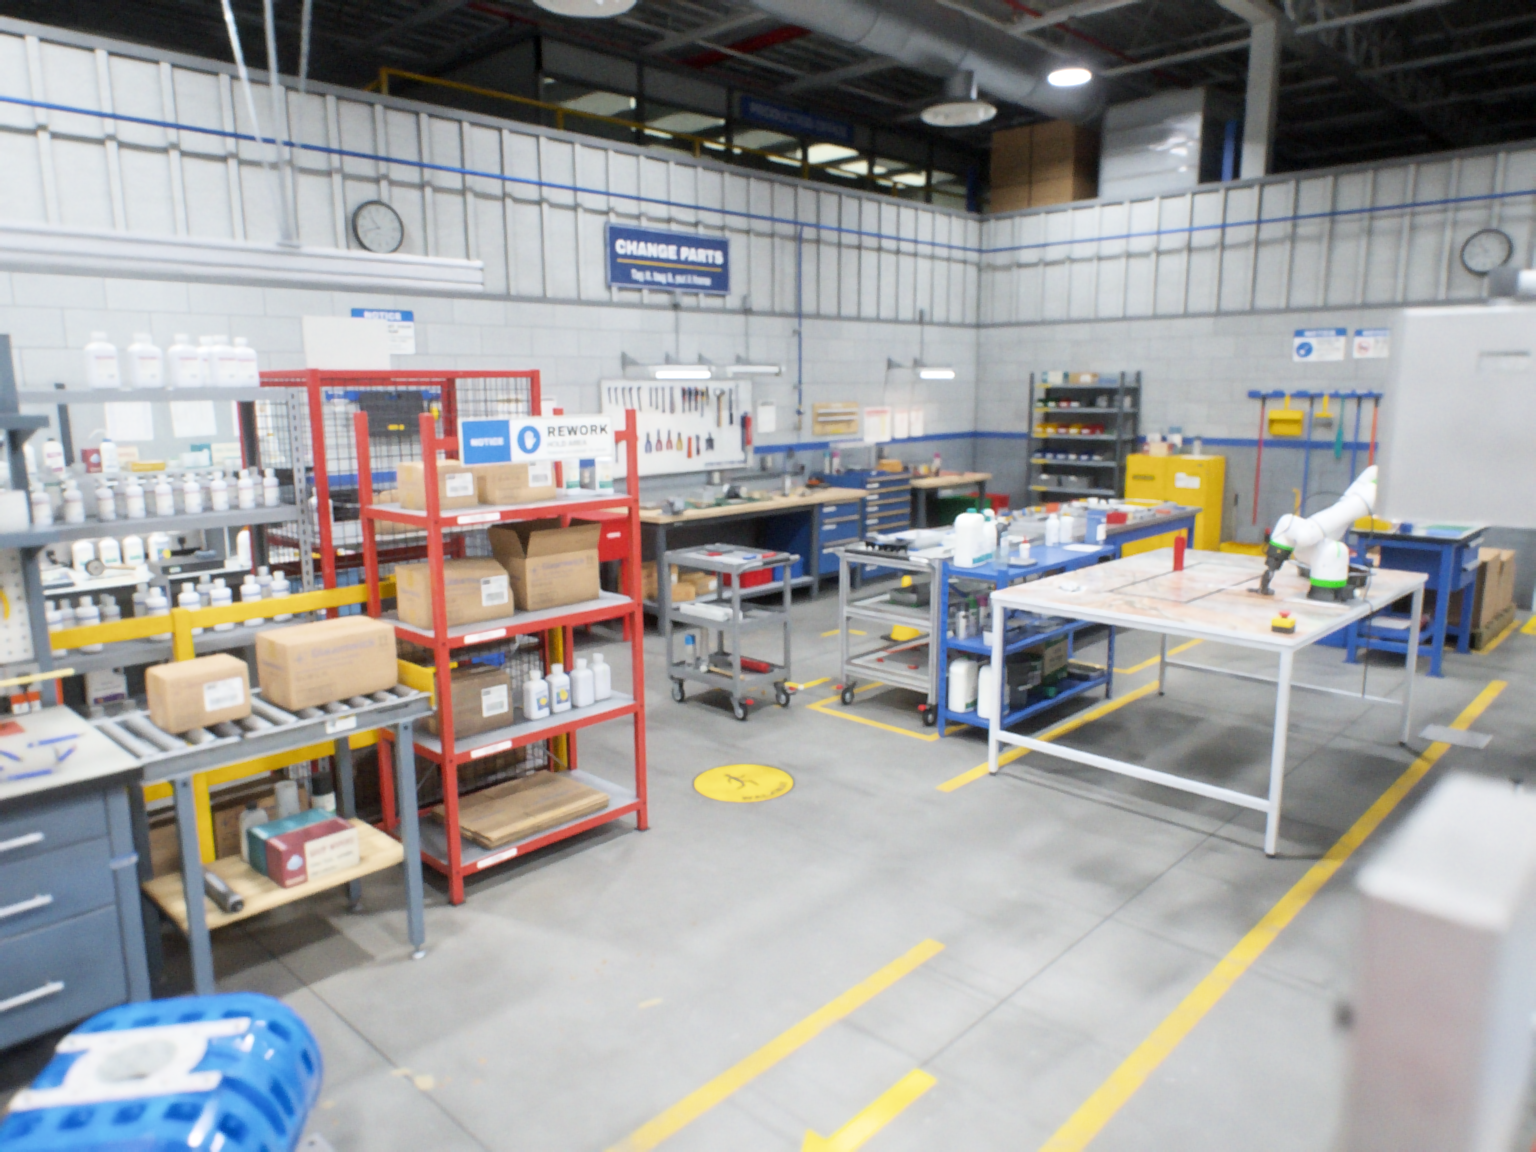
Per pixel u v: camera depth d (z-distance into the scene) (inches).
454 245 274.11
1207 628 162.29
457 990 127.17
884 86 564.79
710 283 338.52
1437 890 37.84
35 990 103.24
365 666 130.03
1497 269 96.93
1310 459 367.93
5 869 100.22
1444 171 331.45
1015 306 439.15
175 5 430.37
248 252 101.62
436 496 138.32
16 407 119.93
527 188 287.68
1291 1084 109.22
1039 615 232.77
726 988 127.08
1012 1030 118.48
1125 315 408.00
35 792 99.87
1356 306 352.03
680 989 126.95
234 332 236.87
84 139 213.42
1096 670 242.02
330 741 154.89
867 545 230.89
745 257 349.90
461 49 490.16
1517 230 320.73
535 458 148.54
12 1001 100.51
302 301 246.81
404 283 113.24
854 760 203.34
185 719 117.10
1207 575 204.63
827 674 263.48
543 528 169.51
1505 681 253.18
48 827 102.37
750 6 285.77
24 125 206.13
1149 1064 112.45
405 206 263.38
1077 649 286.15
